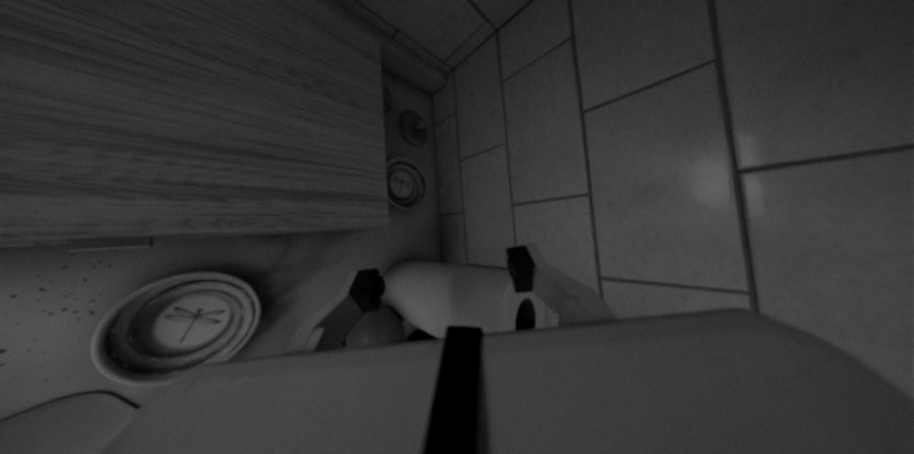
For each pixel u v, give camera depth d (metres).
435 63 0.394
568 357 0.055
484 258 0.361
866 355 0.136
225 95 0.142
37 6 0.100
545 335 0.061
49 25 0.101
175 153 0.125
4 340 0.144
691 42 0.189
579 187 0.255
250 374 0.069
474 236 0.377
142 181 0.116
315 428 0.054
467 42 0.354
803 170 0.151
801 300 0.152
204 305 0.202
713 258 0.181
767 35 0.161
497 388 0.053
